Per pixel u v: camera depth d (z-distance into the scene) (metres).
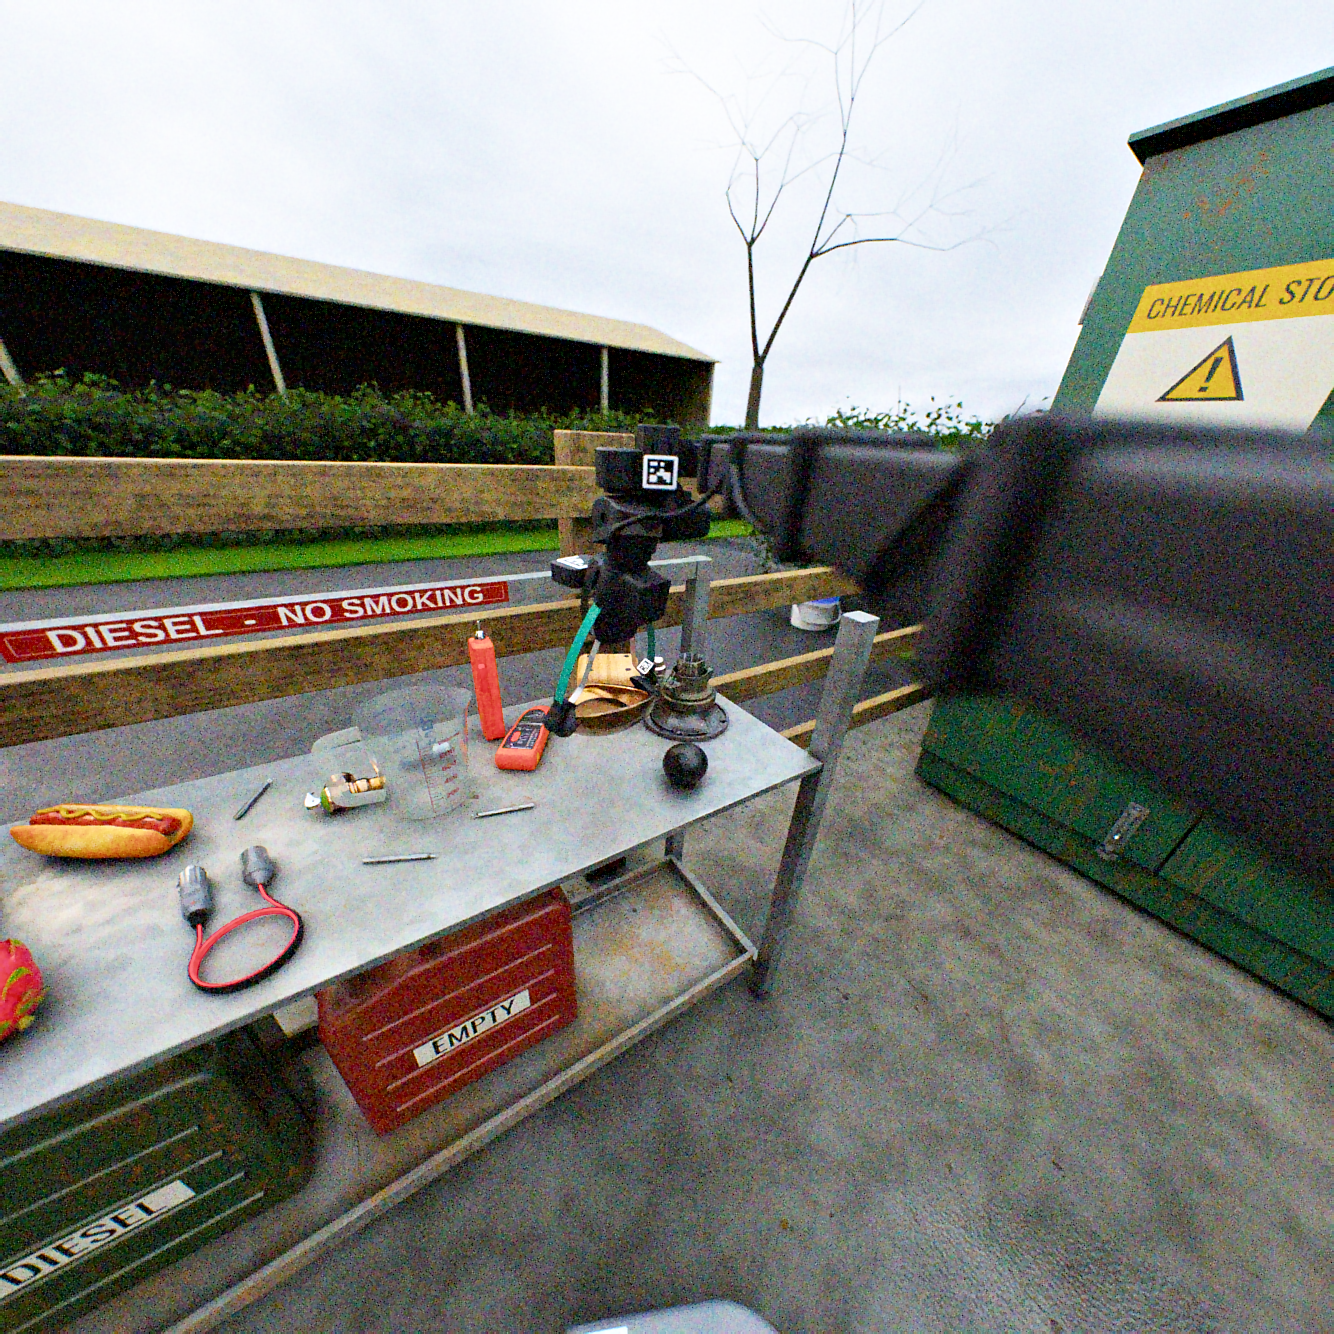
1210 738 0.058
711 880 1.398
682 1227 0.782
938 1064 1.009
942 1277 0.749
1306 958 1.119
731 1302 0.627
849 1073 0.986
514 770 0.711
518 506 0.786
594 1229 0.775
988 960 1.222
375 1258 0.736
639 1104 0.922
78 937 0.456
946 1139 0.900
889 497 0.128
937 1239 0.785
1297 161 0.883
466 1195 0.802
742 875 1.420
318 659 0.726
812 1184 0.836
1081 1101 0.964
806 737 1.605
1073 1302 0.734
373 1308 0.695
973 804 1.694
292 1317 0.684
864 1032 1.057
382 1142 0.778
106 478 0.536
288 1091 0.719
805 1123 0.910
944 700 1.666
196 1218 0.634
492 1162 0.839
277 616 0.602
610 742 0.788
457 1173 0.824
